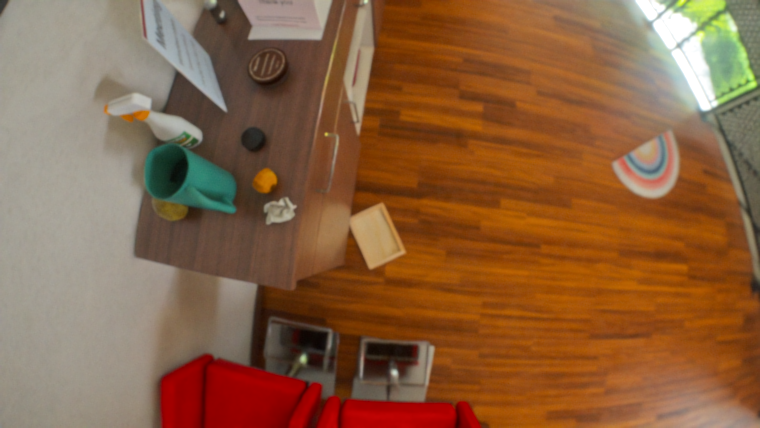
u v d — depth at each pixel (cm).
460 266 148.5
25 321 30.7
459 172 154.2
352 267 148.6
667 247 148.9
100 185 48.8
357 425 72.8
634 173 153.5
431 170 154.4
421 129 157.0
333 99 77.1
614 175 154.2
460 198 152.6
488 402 139.9
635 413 136.5
